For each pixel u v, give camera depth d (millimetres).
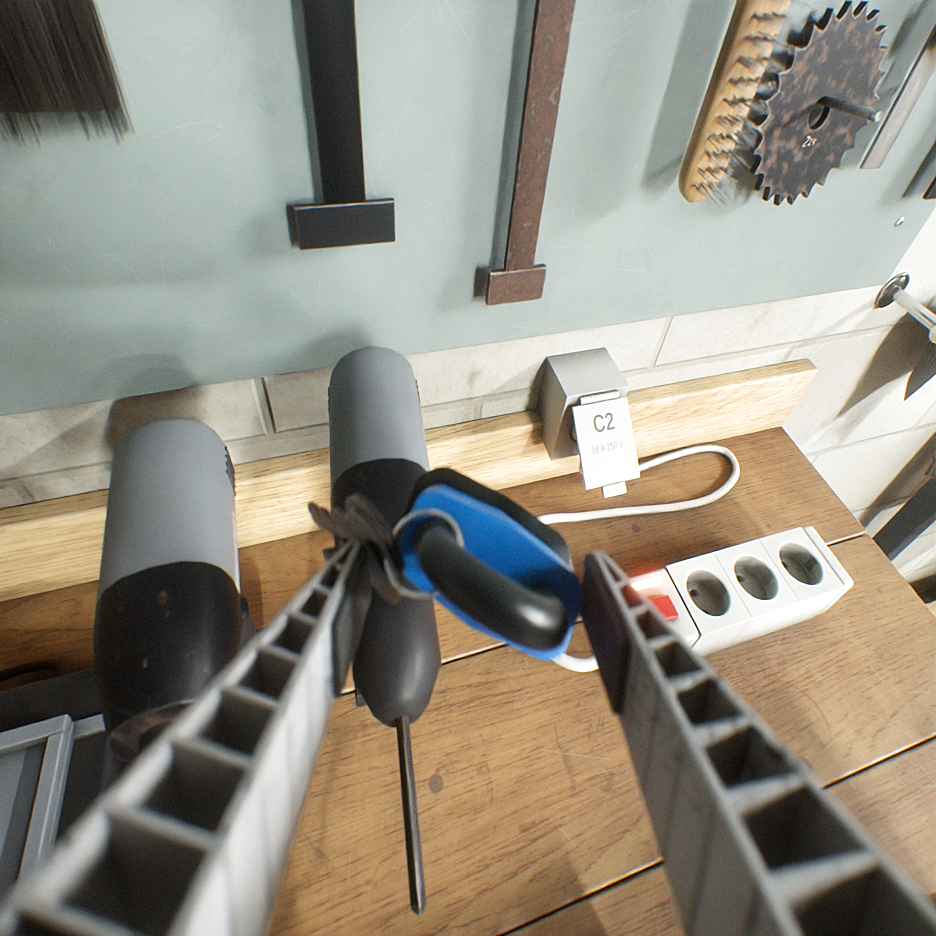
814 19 322
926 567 1434
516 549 124
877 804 402
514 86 294
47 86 200
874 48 329
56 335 305
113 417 385
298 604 99
